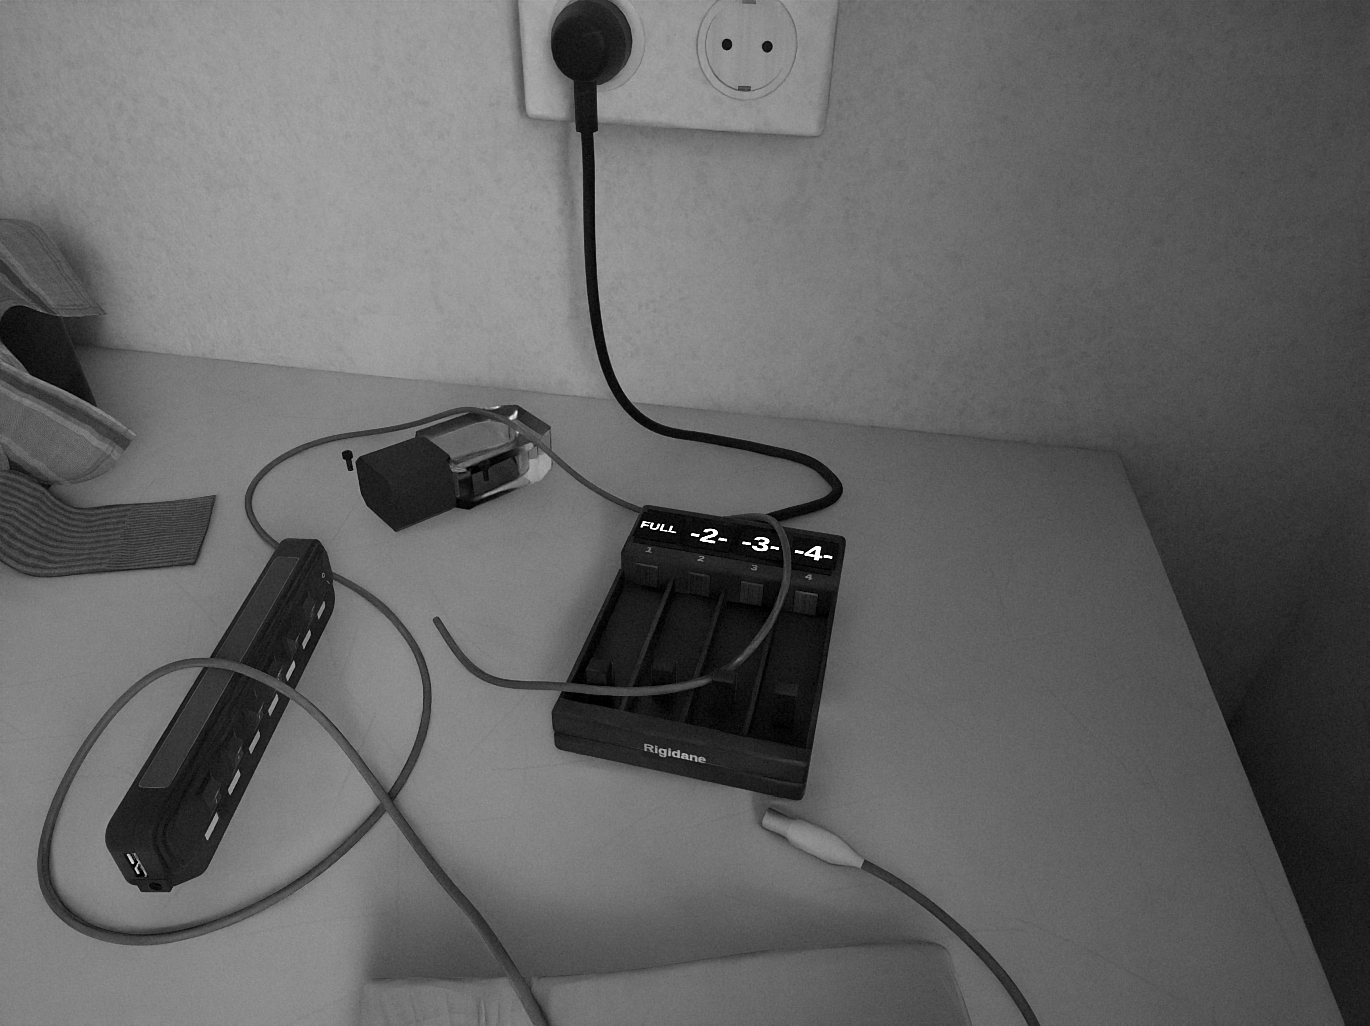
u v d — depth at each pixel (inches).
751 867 13.04
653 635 15.49
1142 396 21.45
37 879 12.69
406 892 12.63
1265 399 20.99
